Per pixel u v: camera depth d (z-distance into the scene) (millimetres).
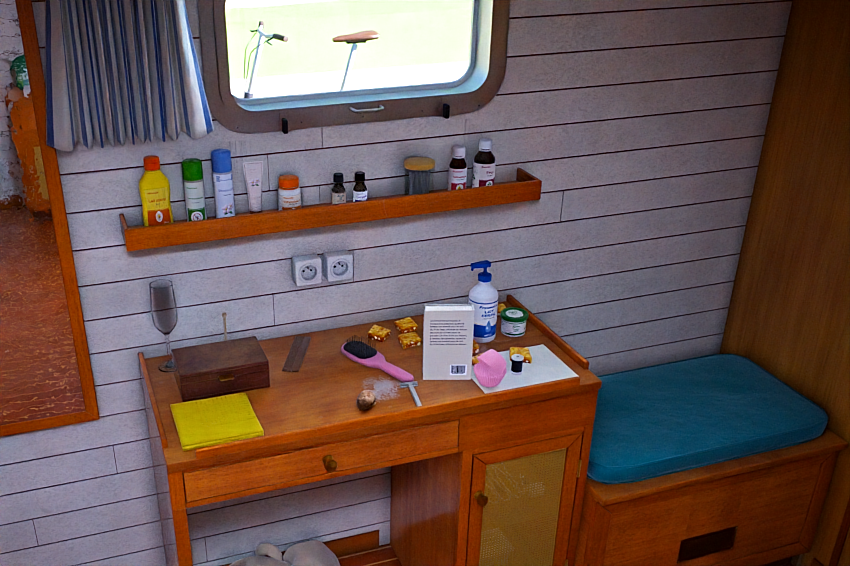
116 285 2101
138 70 1839
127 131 1919
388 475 2621
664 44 2287
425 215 2281
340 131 2110
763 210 2560
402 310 2385
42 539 2342
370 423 1933
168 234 1970
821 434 2418
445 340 2055
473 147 2239
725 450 2299
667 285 2641
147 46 1838
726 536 2443
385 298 2352
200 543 2511
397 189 2224
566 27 2177
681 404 2462
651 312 2667
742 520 2434
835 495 2471
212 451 1836
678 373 2605
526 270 2456
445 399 2027
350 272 2242
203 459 1837
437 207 2154
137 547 2449
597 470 2226
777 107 2451
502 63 2159
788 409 2435
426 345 2062
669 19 2256
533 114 2252
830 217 2340
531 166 2317
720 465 2307
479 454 2087
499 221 2359
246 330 2265
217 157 1970
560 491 2236
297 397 2039
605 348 2672
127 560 2458
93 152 1952
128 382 2222
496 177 2298
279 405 2010
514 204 2351
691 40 2303
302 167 2119
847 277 2318
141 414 2273
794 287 2494
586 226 2455
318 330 2330
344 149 2133
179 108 1936
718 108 2426
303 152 2104
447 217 2304
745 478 2354
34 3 1789
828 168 2321
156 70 1828
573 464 2199
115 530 2403
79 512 2342
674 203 2516
